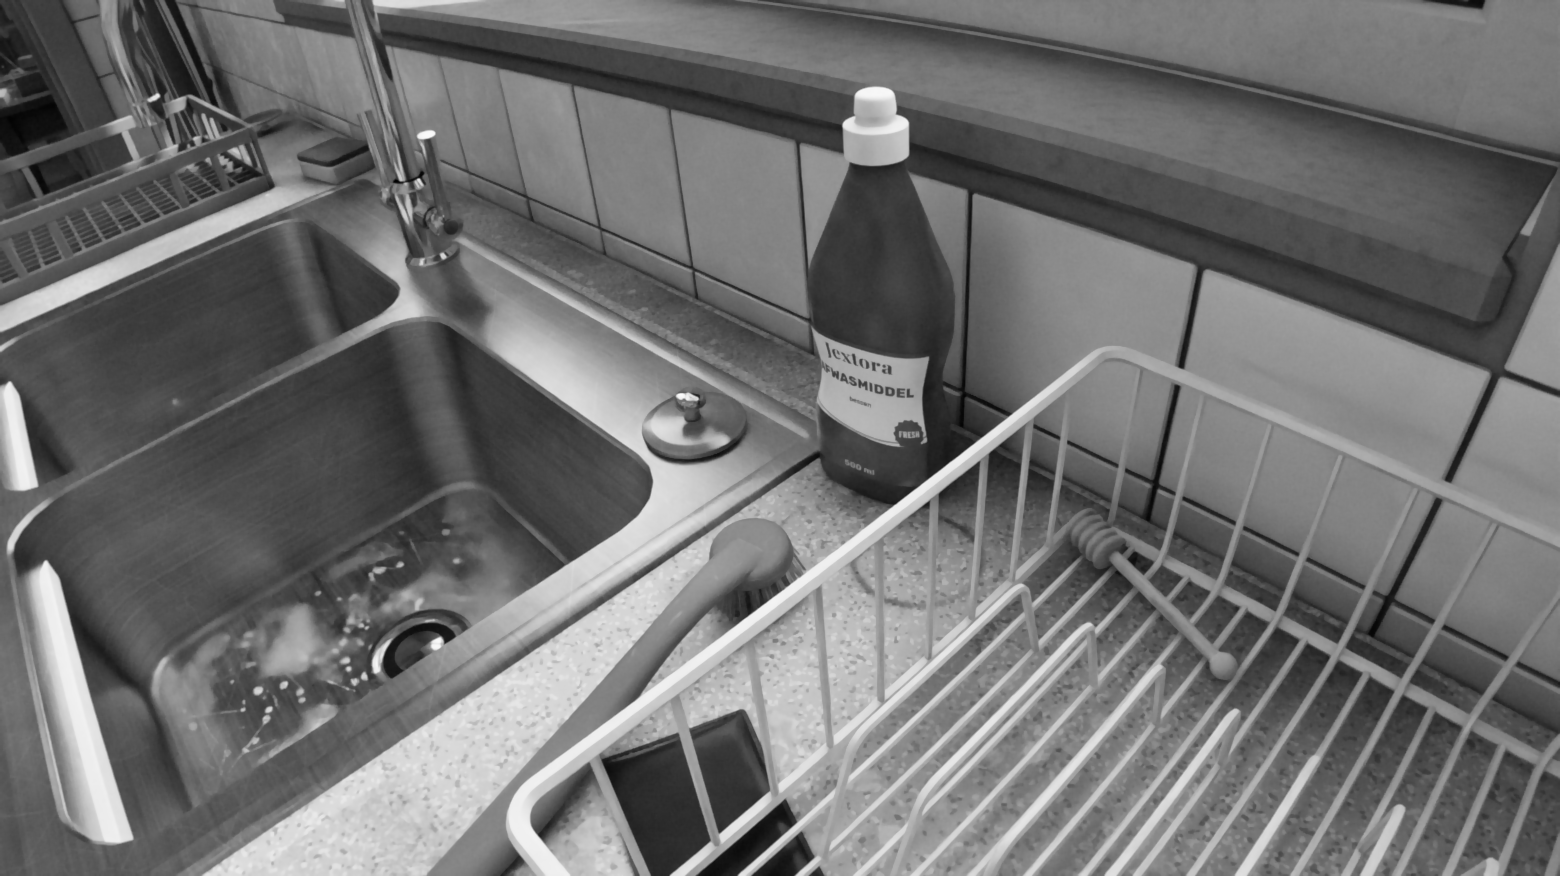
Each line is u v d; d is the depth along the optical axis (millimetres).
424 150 705
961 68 500
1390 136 392
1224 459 436
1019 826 278
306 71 1233
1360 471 381
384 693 431
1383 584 397
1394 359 346
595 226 805
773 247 625
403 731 412
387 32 933
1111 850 344
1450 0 375
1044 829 355
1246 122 411
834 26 601
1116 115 424
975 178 472
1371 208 330
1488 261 297
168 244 964
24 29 1911
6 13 3207
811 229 586
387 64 713
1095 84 465
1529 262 293
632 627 459
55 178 4610
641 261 768
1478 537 352
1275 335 383
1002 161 439
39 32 1751
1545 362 301
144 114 593
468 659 446
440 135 961
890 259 424
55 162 4916
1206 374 421
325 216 956
